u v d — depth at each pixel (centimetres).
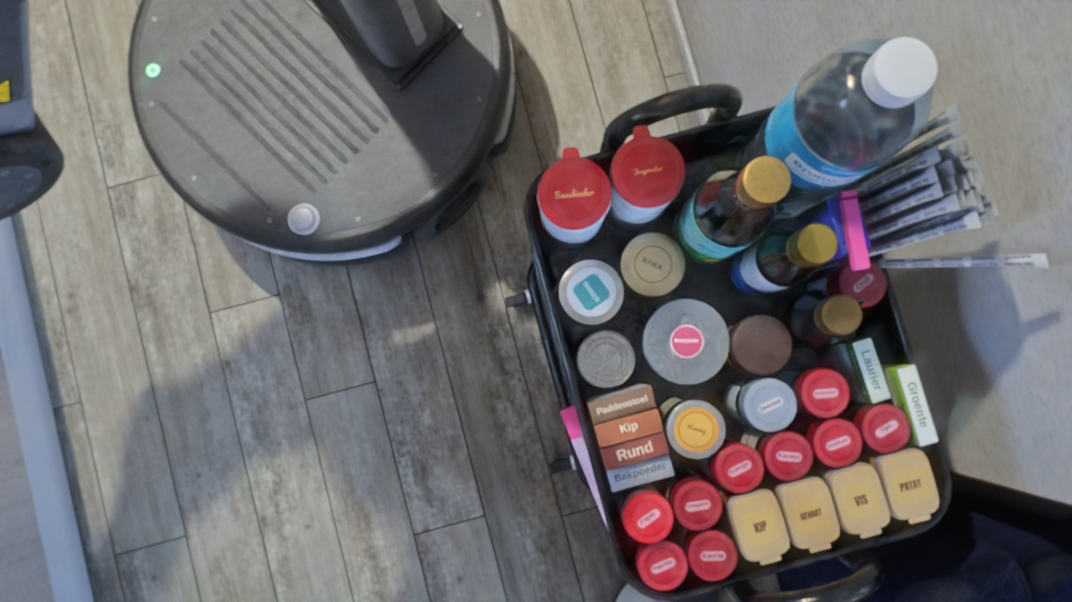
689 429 72.0
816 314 68.3
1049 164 59.9
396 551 145.4
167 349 148.7
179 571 145.4
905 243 65.4
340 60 126.0
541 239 83.2
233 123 125.3
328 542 145.6
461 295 149.2
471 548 145.4
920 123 76.2
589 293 74.9
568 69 152.6
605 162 77.2
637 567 71.4
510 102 133.9
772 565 72.7
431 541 145.5
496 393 147.7
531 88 152.3
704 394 82.0
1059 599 78.1
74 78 153.0
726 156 84.0
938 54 70.3
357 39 123.1
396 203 124.1
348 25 118.3
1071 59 54.9
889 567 83.4
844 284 72.4
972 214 57.8
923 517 70.4
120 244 150.5
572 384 73.8
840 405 71.5
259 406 147.7
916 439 71.3
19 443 128.0
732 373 82.2
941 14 68.3
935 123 60.1
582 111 151.9
